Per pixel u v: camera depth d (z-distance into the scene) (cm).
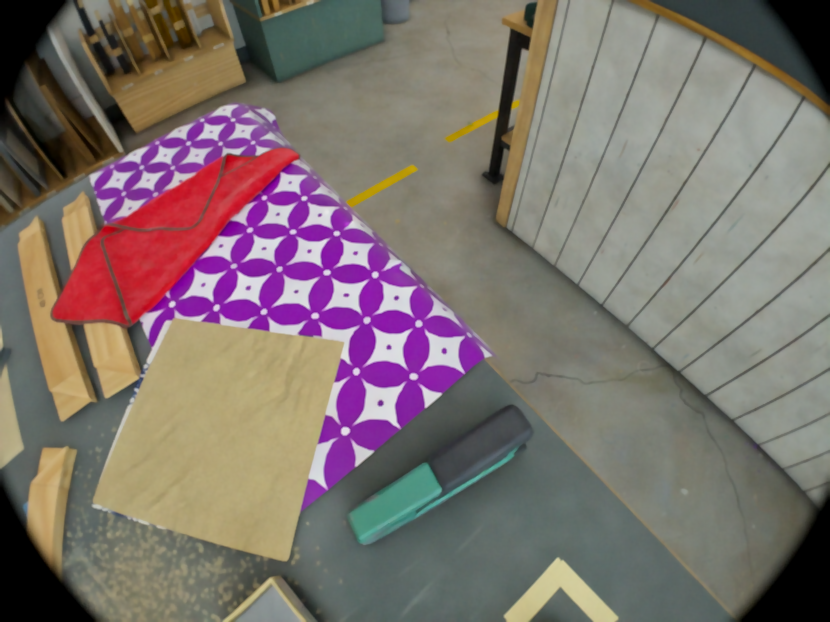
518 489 37.8
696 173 93.9
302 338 46.6
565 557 34.4
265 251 54.0
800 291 86.0
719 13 67.8
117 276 51.0
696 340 122.1
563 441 40.1
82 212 57.4
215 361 45.2
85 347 46.8
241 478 38.3
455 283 158.8
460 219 177.0
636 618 31.2
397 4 272.4
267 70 246.7
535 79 117.0
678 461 120.2
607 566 33.8
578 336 145.1
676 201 102.9
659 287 123.8
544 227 153.1
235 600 32.8
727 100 78.3
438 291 156.9
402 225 175.9
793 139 70.8
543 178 139.1
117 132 224.1
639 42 86.8
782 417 107.2
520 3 305.2
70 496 37.1
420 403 42.5
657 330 134.2
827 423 93.4
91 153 190.3
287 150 65.3
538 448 39.8
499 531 35.8
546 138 127.8
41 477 36.3
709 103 81.9
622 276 136.0
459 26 280.6
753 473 116.2
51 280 50.4
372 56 257.7
